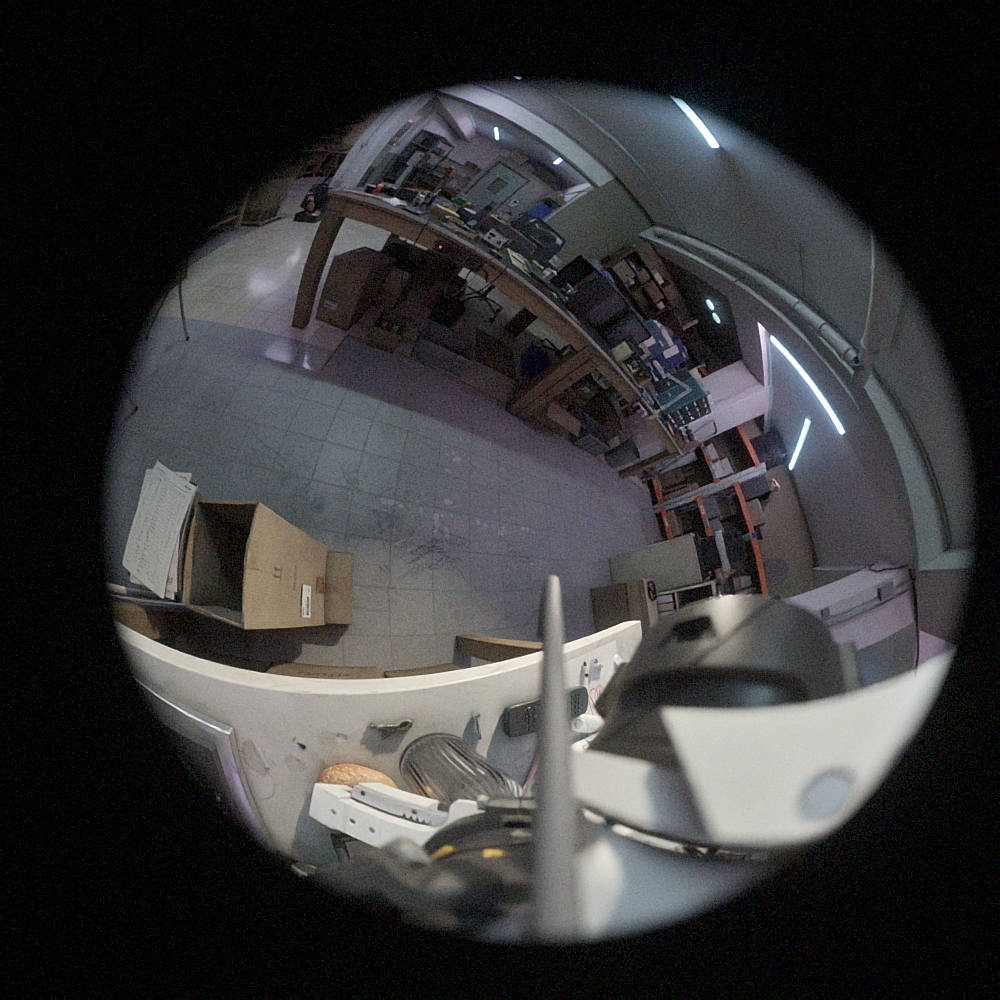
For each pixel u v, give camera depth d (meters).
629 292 2.826
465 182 2.093
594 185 1.229
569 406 2.229
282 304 0.560
